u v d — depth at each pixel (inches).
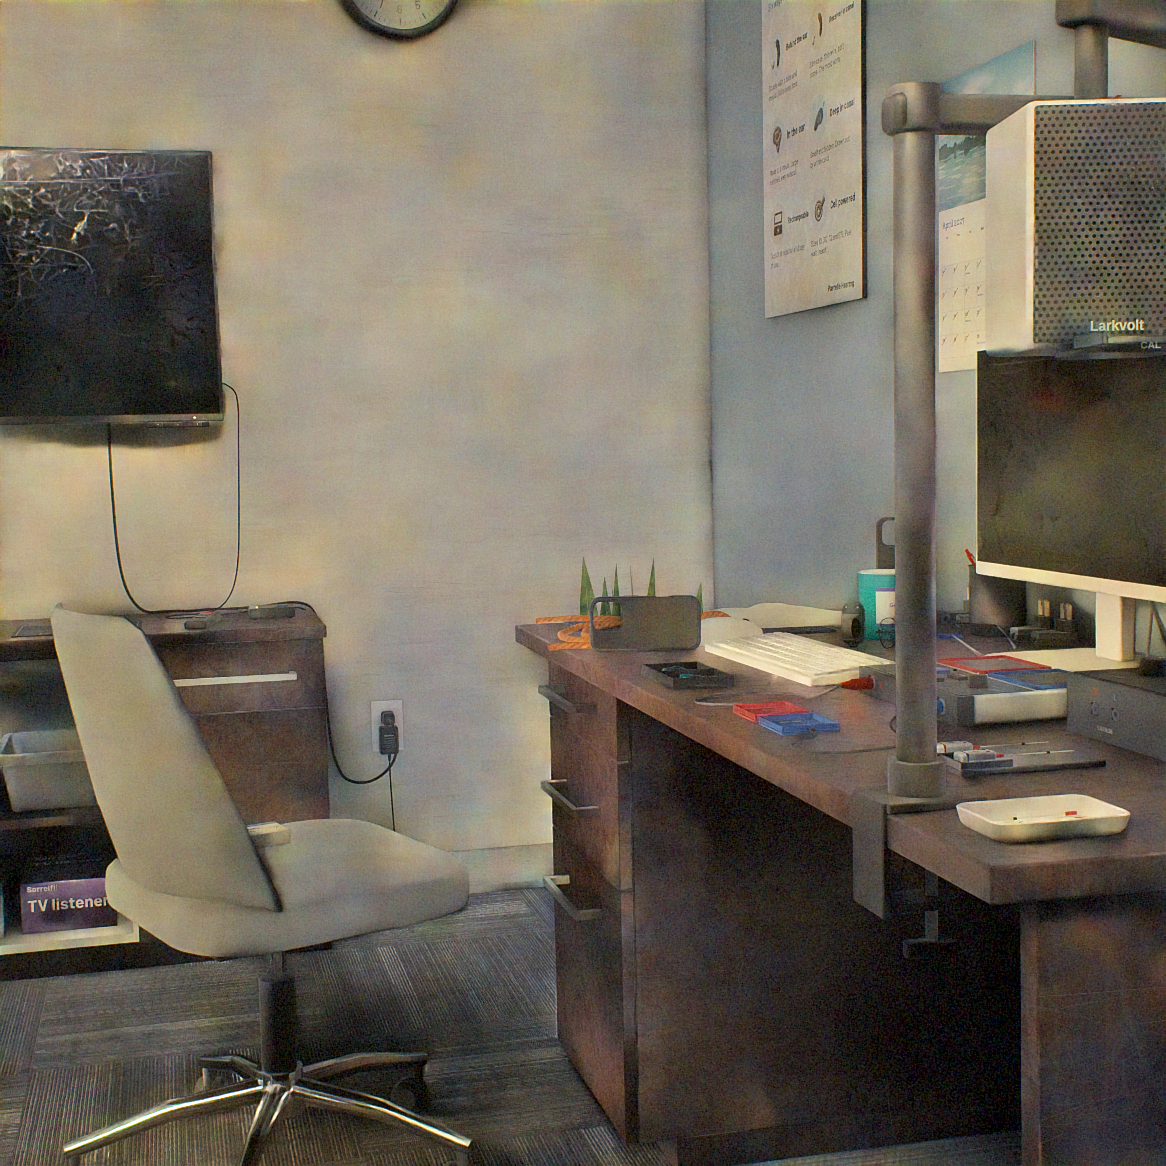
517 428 149.29
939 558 109.38
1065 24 44.35
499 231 147.52
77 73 138.20
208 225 138.08
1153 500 73.74
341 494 146.02
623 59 148.97
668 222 151.12
